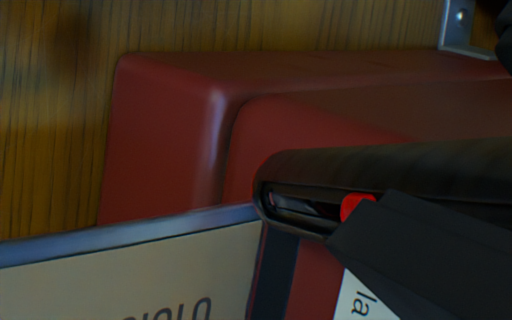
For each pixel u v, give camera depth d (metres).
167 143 0.254
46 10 0.257
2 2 0.247
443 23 0.397
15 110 0.258
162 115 0.255
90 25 0.268
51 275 0.180
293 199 0.153
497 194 0.067
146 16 0.281
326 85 0.269
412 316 0.065
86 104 0.274
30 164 0.265
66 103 0.269
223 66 0.267
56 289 0.182
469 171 0.075
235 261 0.217
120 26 0.276
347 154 0.120
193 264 0.207
